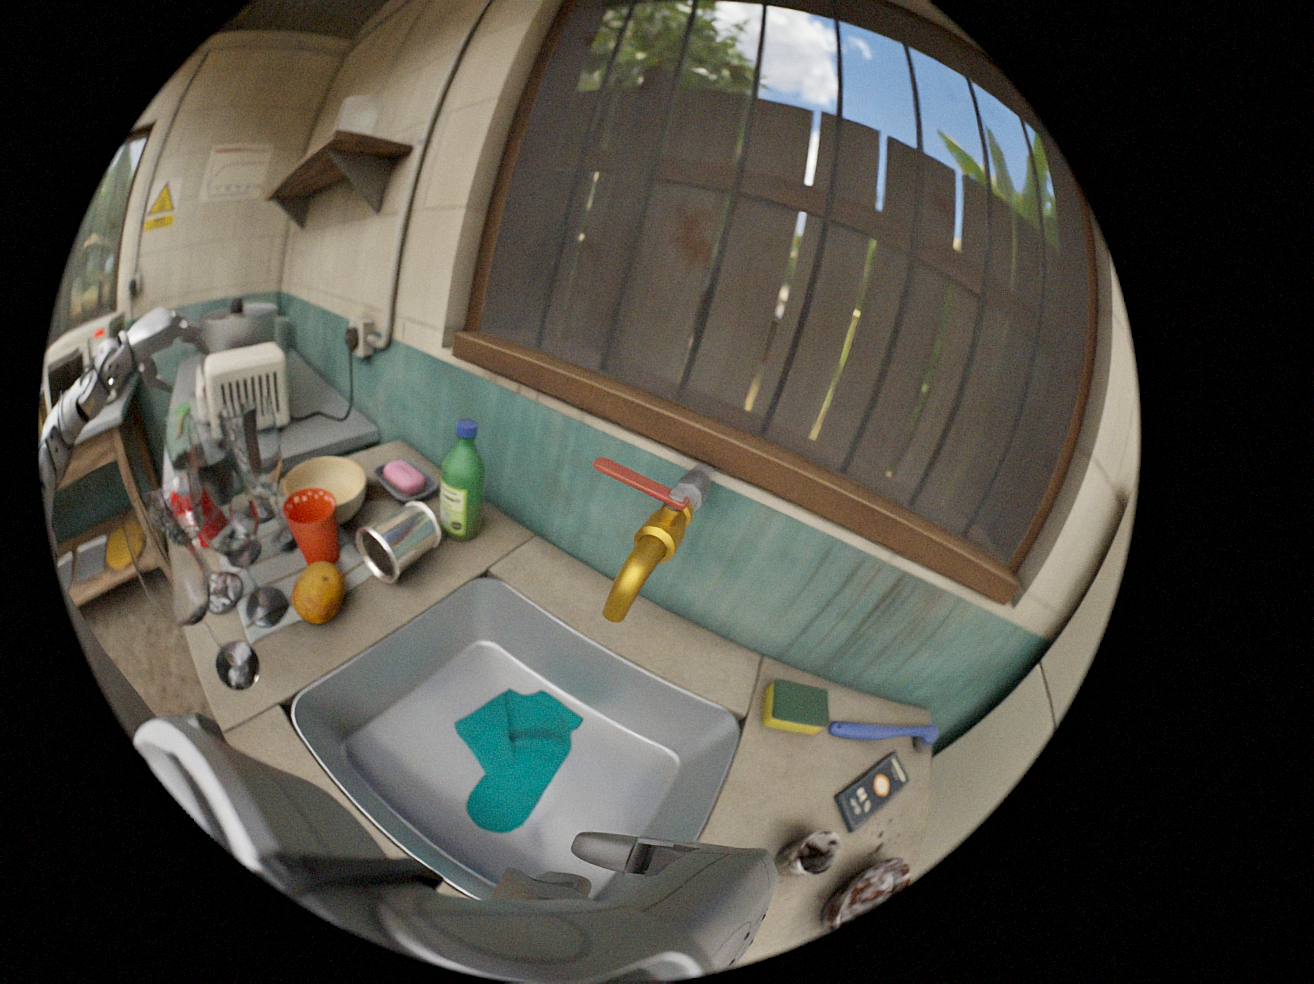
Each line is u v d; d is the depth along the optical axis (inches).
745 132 12.75
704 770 11.69
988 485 10.19
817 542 14.20
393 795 9.32
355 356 31.63
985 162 5.01
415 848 5.13
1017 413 8.43
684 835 7.45
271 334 26.43
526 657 19.80
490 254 22.13
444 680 17.52
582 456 19.81
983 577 8.75
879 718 11.20
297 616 11.65
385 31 20.01
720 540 16.81
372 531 14.95
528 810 10.94
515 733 15.22
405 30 18.30
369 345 28.77
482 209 21.10
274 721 6.55
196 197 20.61
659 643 16.85
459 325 24.50
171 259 21.89
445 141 19.36
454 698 16.59
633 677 15.48
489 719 15.78
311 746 6.65
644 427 17.14
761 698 13.77
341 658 11.03
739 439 15.46
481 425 23.39
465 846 7.86
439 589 16.80
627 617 18.23
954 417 11.10
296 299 41.58
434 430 26.43
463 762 12.85
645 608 19.09
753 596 16.49
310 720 8.58
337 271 31.38
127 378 18.88
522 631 19.02
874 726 10.18
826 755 9.82
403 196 22.89
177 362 30.78
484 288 23.09
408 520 16.86
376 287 27.14
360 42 23.53
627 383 19.55
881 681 12.81
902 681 11.96
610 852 3.13
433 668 17.35
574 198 18.90
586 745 15.68
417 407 27.01
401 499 21.11
